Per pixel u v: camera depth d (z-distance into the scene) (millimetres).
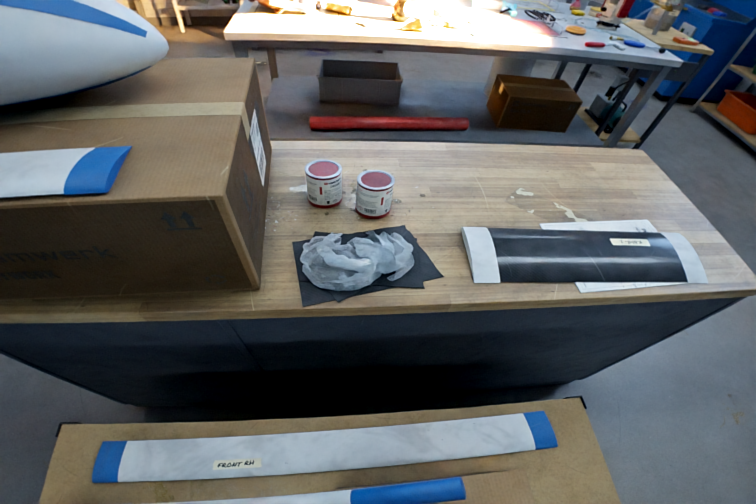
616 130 2218
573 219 872
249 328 723
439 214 848
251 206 645
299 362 934
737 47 2940
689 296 763
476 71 3508
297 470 711
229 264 598
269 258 729
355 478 718
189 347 791
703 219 915
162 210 472
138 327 684
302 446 742
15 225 460
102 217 470
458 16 1898
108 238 507
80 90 562
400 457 740
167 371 932
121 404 1315
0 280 564
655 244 804
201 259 577
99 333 697
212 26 3914
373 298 686
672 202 950
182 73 682
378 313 701
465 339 877
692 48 1981
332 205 834
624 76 2664
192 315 650
